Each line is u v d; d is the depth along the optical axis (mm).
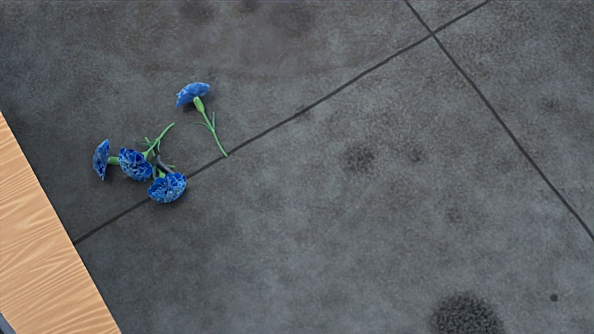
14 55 2472
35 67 2461
